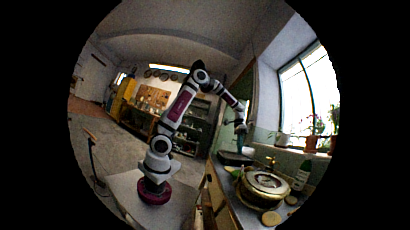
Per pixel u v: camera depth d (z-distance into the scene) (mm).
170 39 1487
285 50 504
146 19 908
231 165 454
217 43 1661
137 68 2898
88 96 1258
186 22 1190
